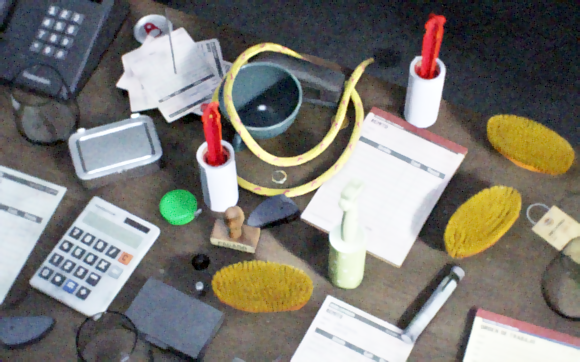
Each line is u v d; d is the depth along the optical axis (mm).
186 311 1304
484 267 1358
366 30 2804
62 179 1430
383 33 2799
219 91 1423
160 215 1400
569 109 2665
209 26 1575
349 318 1319
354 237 1256
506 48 2772
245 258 1365
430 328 1312
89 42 1501
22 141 1464
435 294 1318
